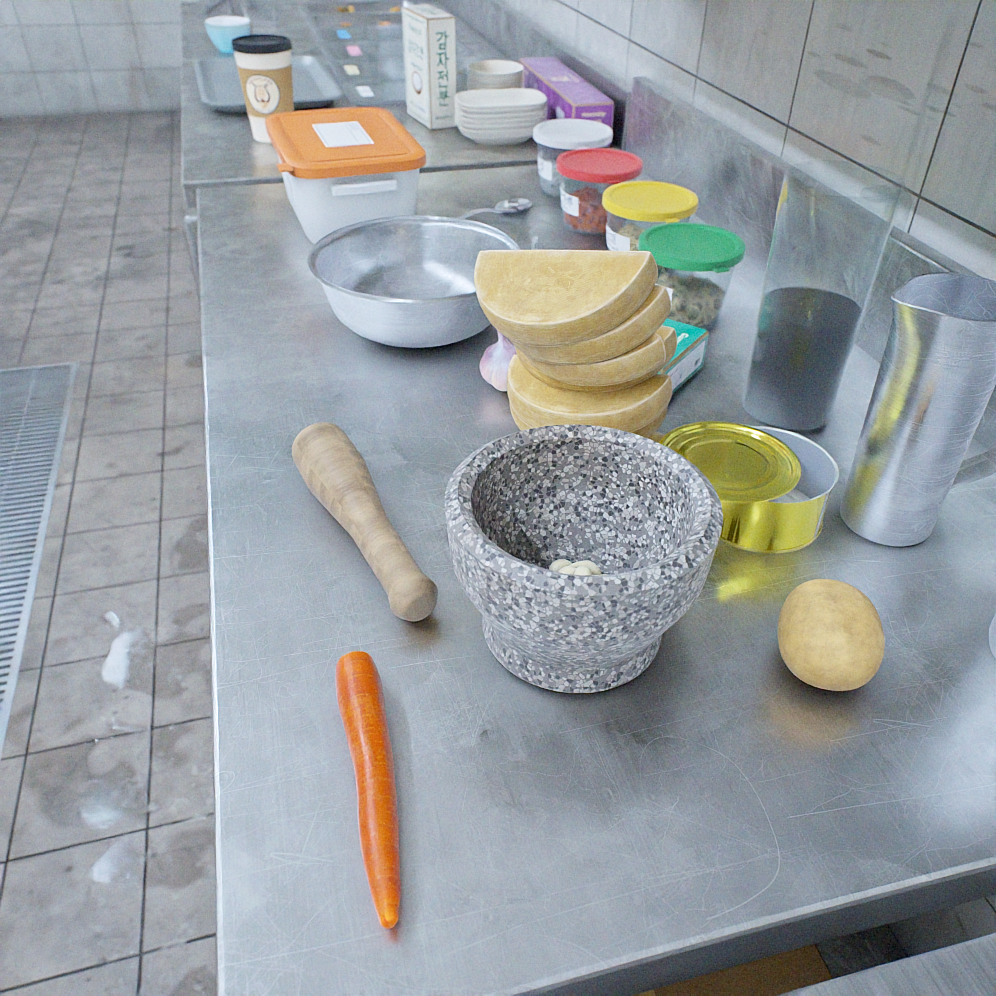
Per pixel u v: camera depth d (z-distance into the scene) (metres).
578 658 0.539
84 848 1.412
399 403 0.854
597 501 0.629
